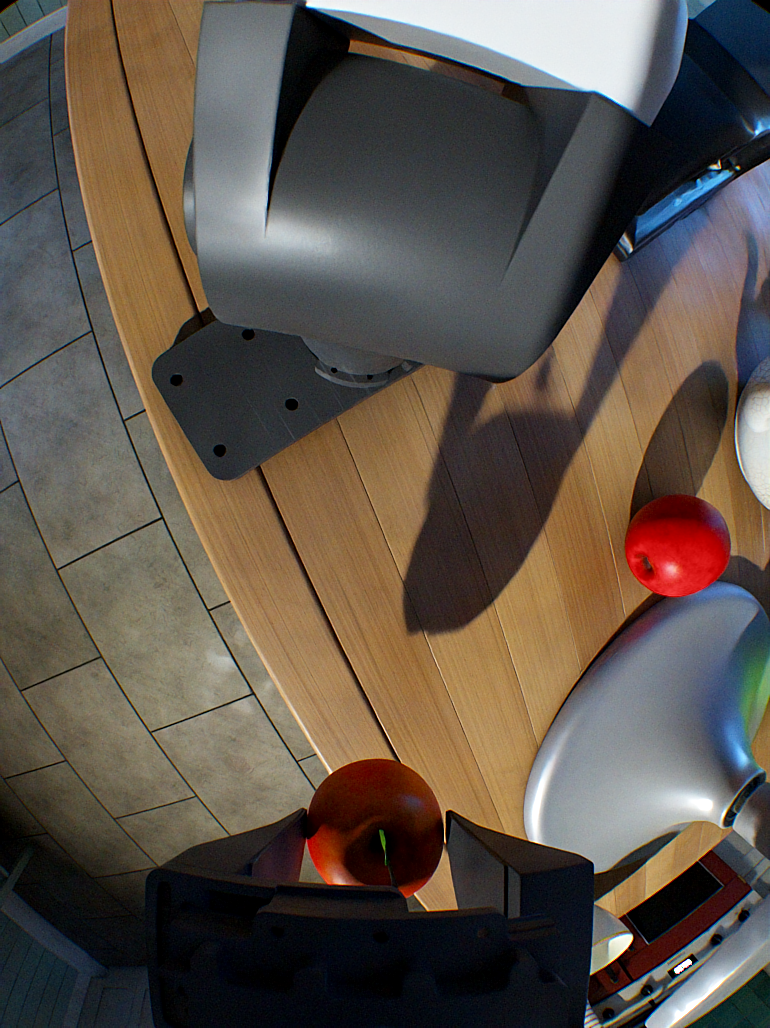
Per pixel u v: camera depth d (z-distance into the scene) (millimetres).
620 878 293
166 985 51
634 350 210
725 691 224
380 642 206
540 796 228
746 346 229
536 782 230
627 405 214
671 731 218
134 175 146
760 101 83
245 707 1129
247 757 1152
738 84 79
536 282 56
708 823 313
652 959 735
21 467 910
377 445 191
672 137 120
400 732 216
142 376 166
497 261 54
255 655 1112
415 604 206
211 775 1139
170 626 1056
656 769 216
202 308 167
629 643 224
